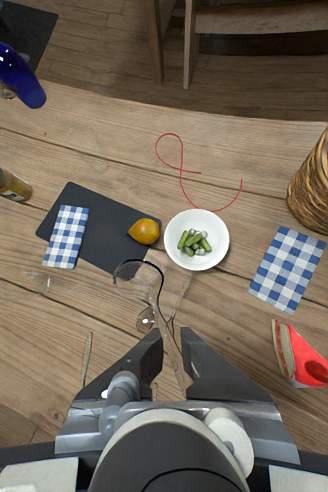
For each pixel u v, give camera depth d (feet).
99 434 0.259
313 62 4.441
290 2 3.597
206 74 4.876
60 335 1.355
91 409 0.287
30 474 0.246
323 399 1.065
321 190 0.973
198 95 4.769
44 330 1.382
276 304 1.171
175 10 4.722
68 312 1.387
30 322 1.414
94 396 0.307
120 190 1.587
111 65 5.463
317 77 4.341
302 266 1.202
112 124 1.777
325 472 0.233
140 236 1.251
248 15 3.797
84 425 0.272
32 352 1.357
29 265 1.537
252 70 4.669
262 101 4.428
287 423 1.014
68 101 1.922
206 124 1.614
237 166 1.472
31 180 1.752
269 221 1.326
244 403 0.280
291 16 3.673
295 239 1.248
